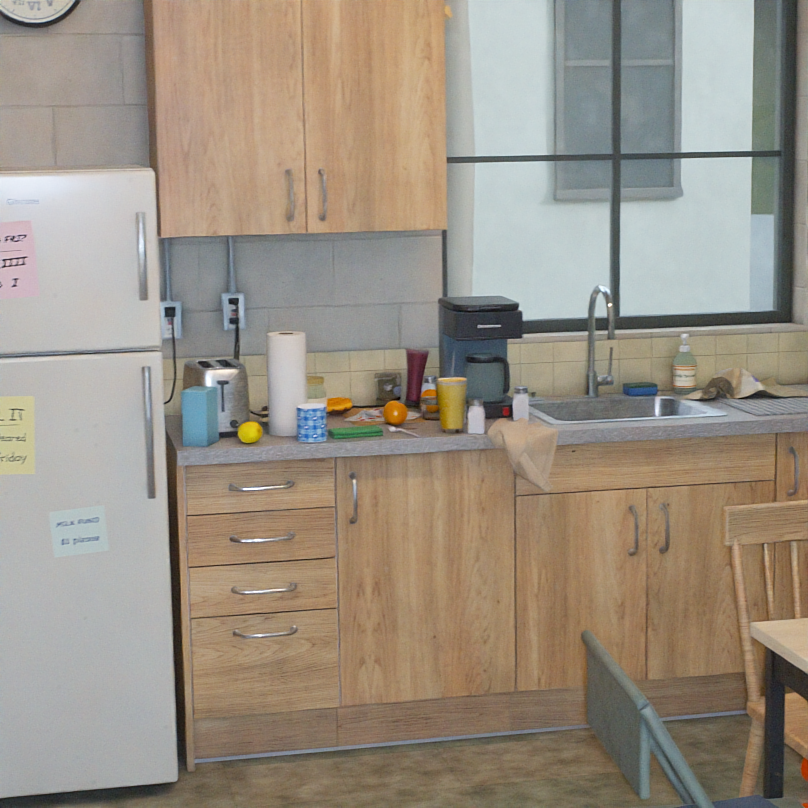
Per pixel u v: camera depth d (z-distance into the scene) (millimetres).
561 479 4992
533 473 4886
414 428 5001
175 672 5156
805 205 5656
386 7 4940
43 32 5074
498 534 4977
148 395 4471
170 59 4836
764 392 5405
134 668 4630
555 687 5083
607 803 4610
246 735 4976
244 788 4757
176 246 5245
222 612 4842
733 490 5109
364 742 5054
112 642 4608
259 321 5331
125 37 5124
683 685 5239
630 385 5522
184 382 5026
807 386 5675
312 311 5361
